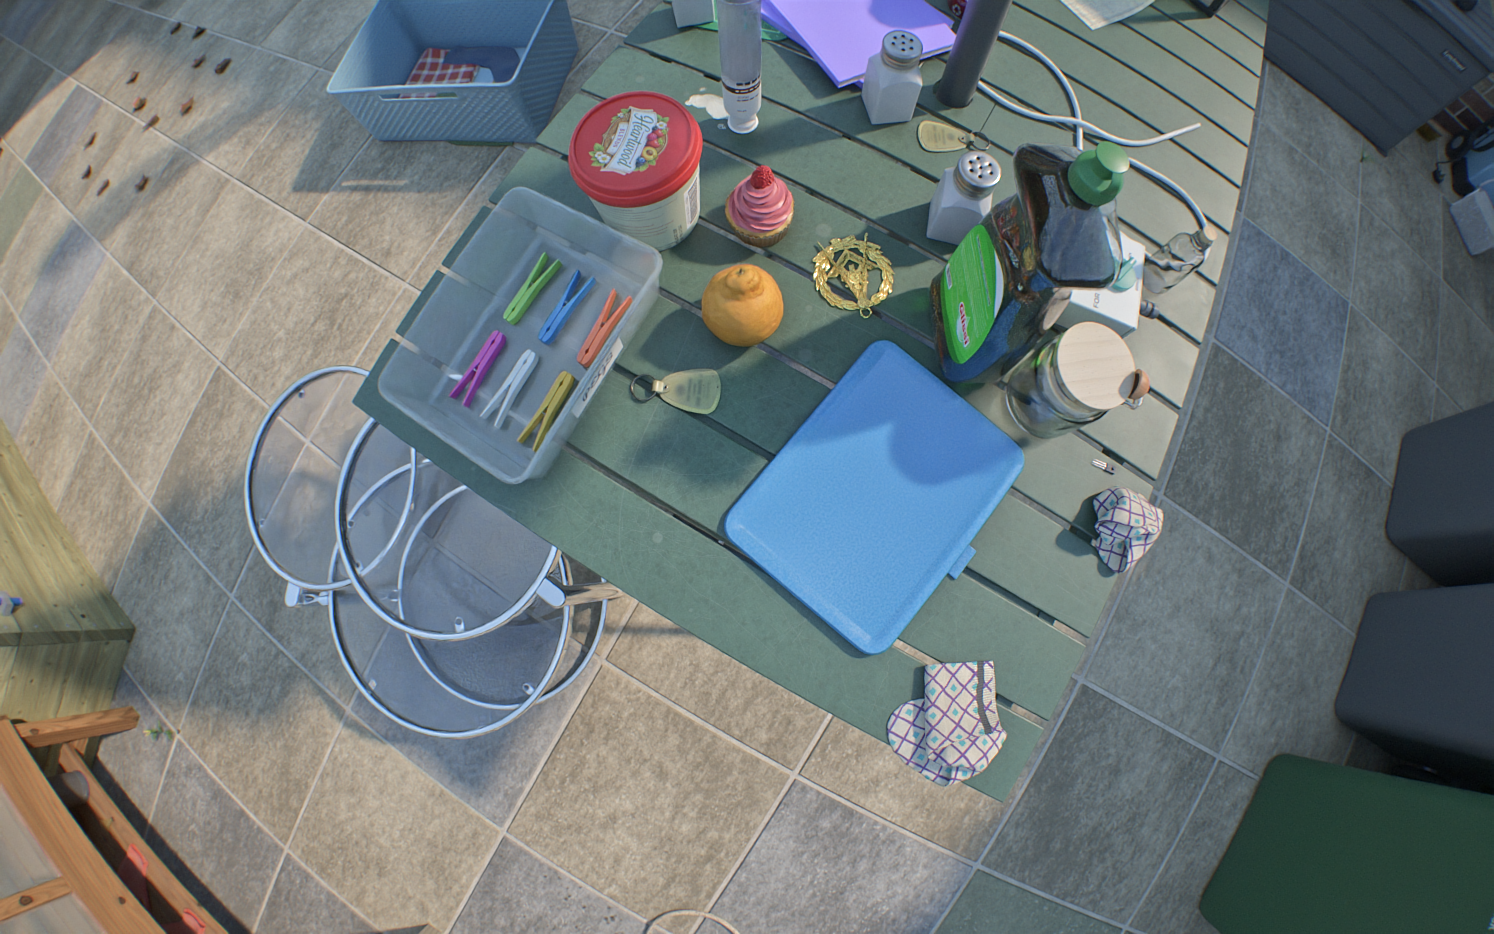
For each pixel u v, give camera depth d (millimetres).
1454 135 1435
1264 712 1167
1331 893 764
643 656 1222
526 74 1248
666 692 1209
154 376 1352
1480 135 1393
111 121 1567
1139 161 584
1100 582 507
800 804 1164
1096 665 1203
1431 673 899
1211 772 1152
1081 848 1130
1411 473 1191
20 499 1171
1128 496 489
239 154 1483
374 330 1361
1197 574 1232
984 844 1139
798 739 1189
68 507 1286
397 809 1158
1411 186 1443
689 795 1169
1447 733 790
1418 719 879
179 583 1247
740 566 511
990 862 1132
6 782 682
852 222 565
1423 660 936
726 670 1216
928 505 512
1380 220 1416
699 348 543
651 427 531
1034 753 1173
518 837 1151
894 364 536
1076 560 511
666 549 514
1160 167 583
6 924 637
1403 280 1372
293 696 1200
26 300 1435
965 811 1154
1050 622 508
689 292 553
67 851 691
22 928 640
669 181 453
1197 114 600
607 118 462
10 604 855
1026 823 1146
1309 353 1325
